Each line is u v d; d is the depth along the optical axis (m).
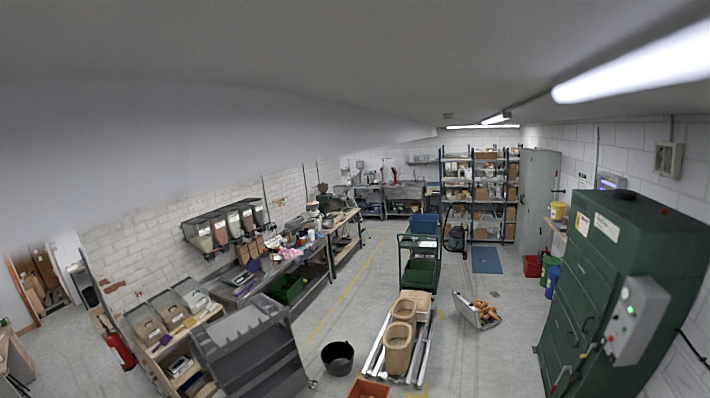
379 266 4.186
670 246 0.658
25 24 0.079
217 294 2.115
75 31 0.124
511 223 4.189
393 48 0.395
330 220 3.952
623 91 0.554
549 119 2.624
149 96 0.318
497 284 3.190
